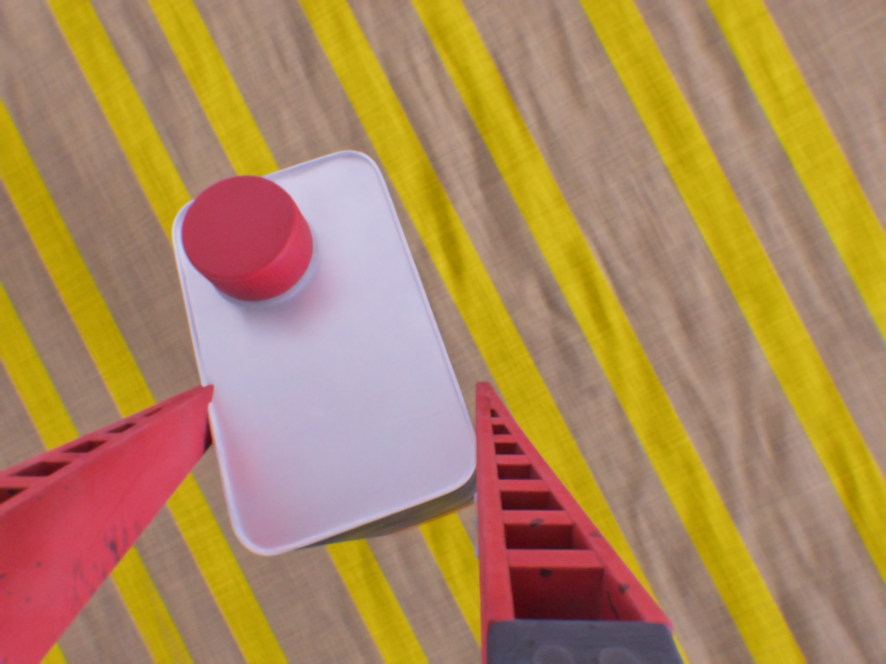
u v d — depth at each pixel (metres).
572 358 0.357
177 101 0.380
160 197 0.384
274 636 0.390
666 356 0.351
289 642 0.389
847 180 0.334
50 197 0.394
